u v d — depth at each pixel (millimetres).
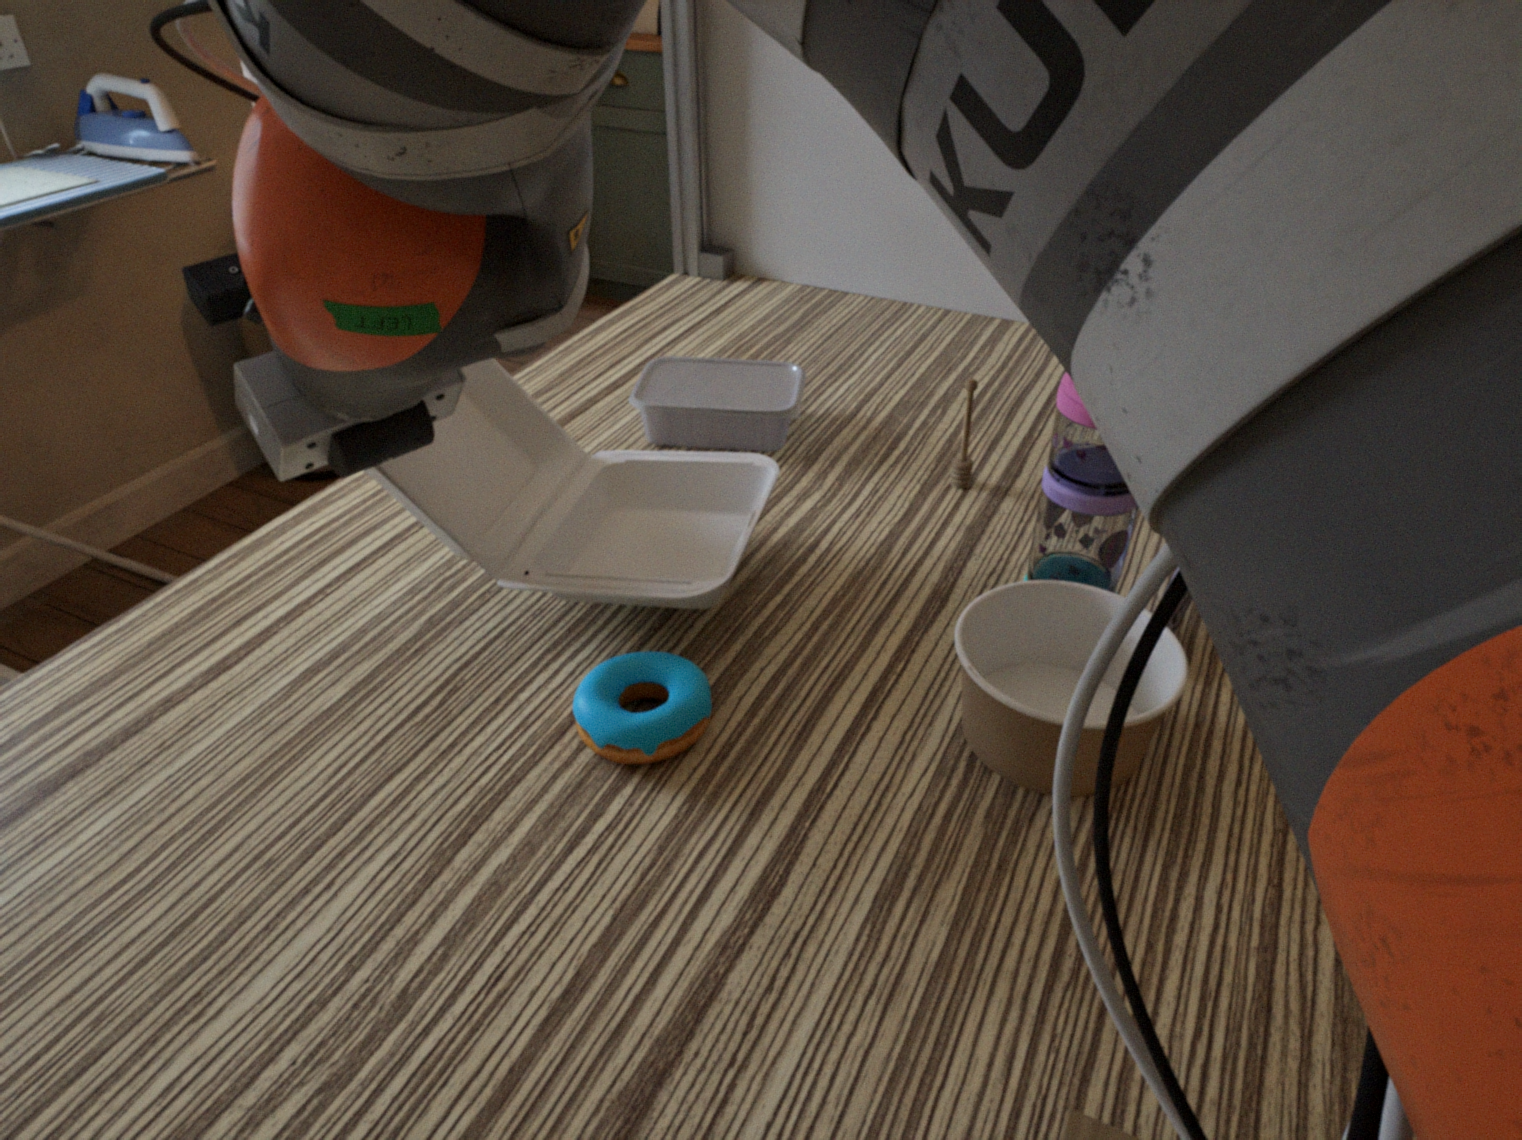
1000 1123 504
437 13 303
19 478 2215
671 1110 510
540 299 529
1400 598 113
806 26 165
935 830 653
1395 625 114
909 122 161
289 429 632
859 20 152
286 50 328
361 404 589
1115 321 141
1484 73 98
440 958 580
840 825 657
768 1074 525
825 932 593
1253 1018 549
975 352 1257
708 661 788
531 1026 546
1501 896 106
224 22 347
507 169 371
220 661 789
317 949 585
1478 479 104
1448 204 101
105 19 2134
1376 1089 168
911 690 760
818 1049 535
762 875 625
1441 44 100
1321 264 111
